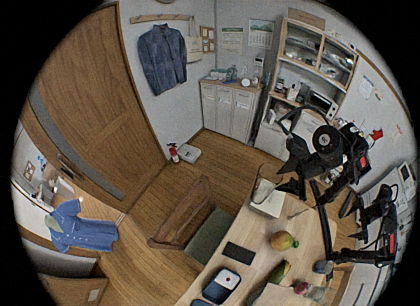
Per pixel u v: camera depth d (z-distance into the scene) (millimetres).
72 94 237
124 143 881
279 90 1076
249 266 426
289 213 547
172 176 1495
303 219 521
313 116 849
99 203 1255
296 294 280
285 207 566
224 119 1562
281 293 287
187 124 1553
